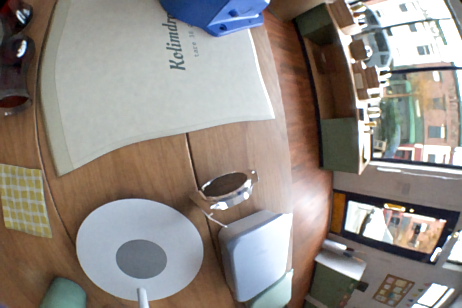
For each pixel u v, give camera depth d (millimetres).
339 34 1090
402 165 1283
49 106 97
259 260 222
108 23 117
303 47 1571
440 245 647
